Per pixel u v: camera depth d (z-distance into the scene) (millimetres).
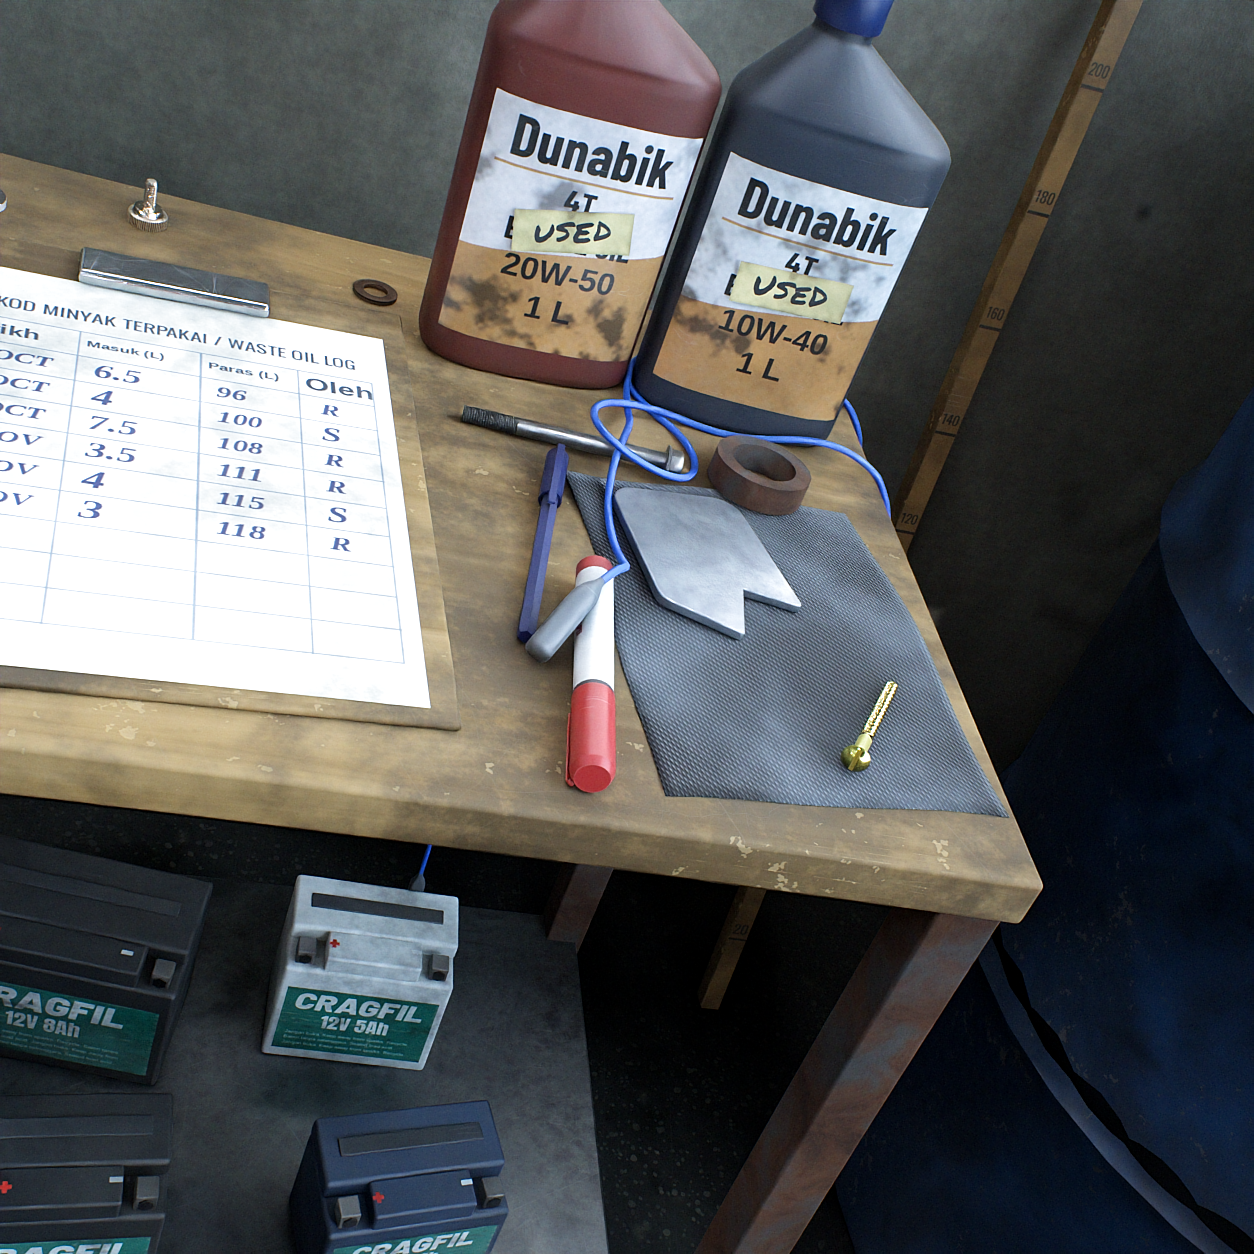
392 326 853
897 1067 740
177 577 644
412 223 1094
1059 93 1088
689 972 1453
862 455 908
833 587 791
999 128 1098
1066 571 1347
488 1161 1007
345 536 698
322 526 699
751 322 839
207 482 699
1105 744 1061
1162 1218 1024
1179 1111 1005
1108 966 1036
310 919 1084
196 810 587
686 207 1108
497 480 777
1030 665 1410
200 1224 1016
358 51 1021
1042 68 1076
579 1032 1212
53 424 698
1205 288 1193
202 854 1393
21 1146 908
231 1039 1121
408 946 1090
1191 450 1283
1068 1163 1080
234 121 1041
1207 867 965
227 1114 1077
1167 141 1118
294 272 874
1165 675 1010
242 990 1154
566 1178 1114
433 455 777
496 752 627
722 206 807
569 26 749
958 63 1067
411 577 690
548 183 789
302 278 872
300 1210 1014
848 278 826
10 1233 895
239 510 690
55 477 671
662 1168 1287
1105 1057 1043
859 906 1586
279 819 594
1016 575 1344
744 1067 1389
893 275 833
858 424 952
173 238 862
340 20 1009
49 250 807
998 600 1360
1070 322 1198
